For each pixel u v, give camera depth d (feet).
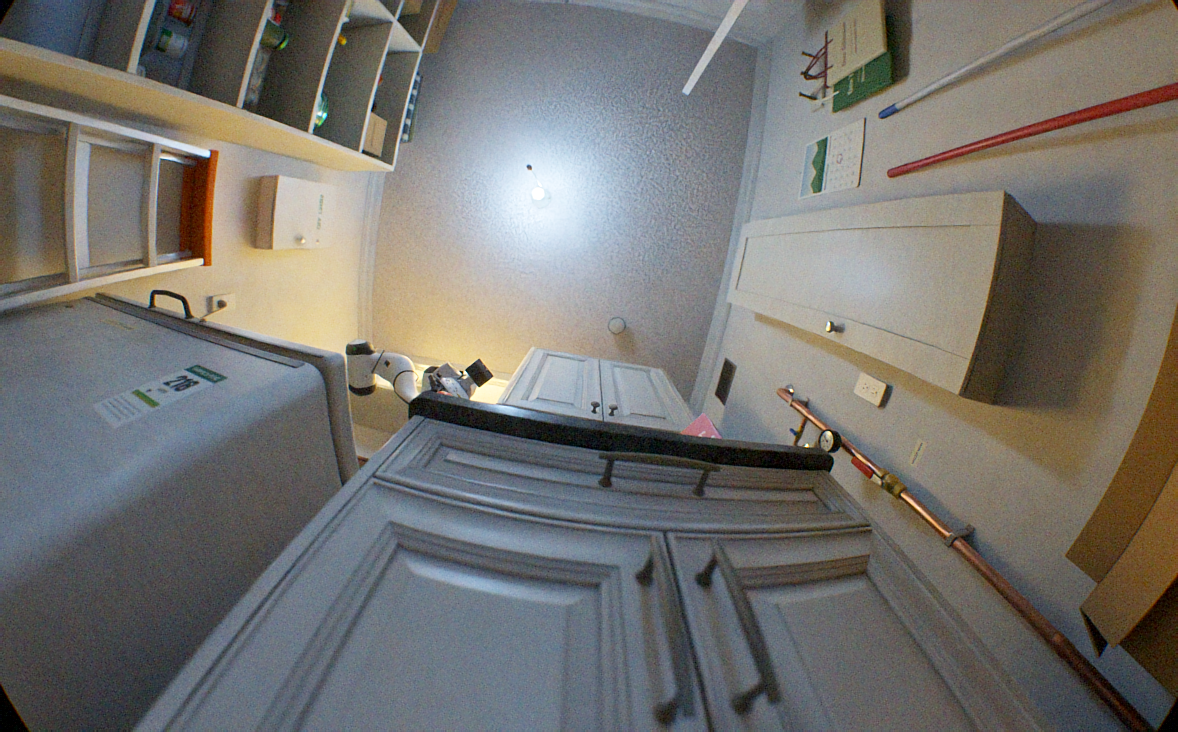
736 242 6.040
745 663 0.604
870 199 2.689
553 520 1.066
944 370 1.427
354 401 4.113
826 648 0.614
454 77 5.123
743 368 5.349
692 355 6.792
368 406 4.133
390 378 3.424
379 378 4.601
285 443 0.963
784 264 3.615
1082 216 0.655
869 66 2.216
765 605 0.810
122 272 1.183
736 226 5.985
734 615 0.757
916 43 1.623
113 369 0.562
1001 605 0.826
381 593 0.660
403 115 4.266
